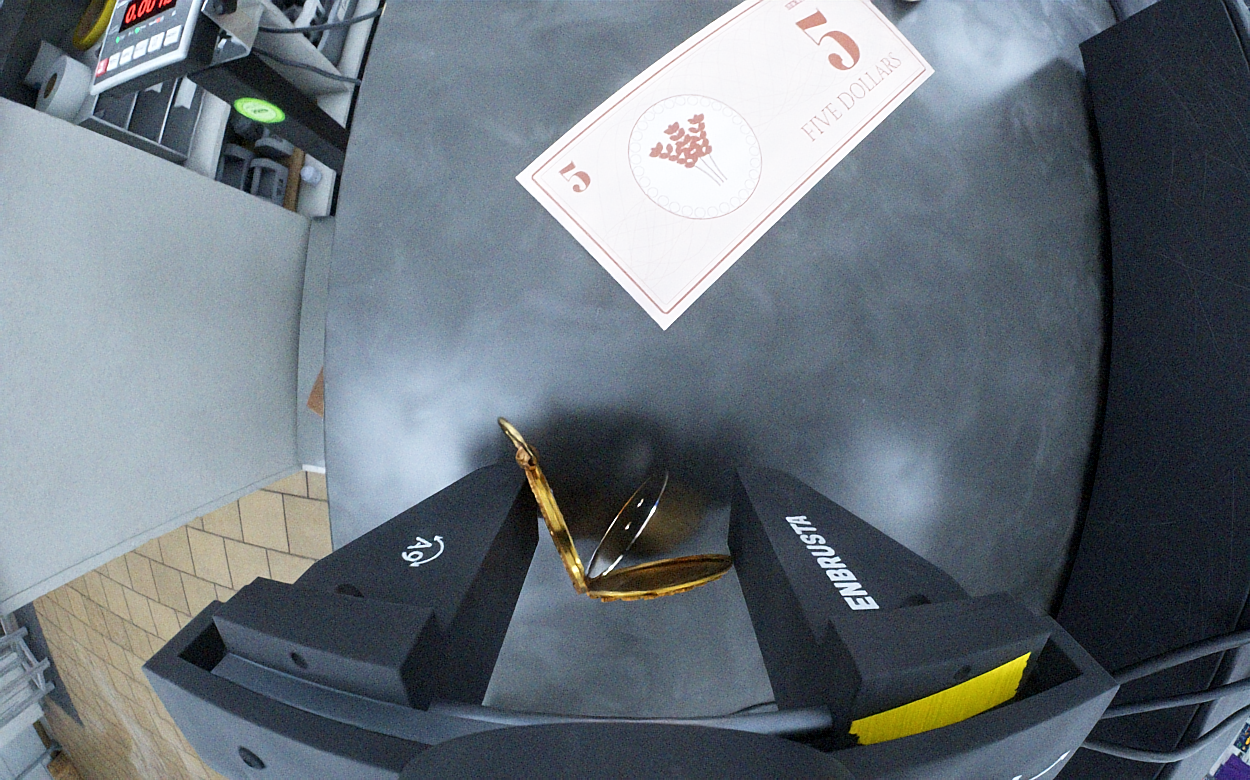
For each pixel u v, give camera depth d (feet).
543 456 0.471
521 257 0.452
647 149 0.450
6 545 0.659
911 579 0.247
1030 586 0.545
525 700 0.495
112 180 1.189
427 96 0.428
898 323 0.488
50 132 0.739
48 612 3.545
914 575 0.251
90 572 3.633
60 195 0.900
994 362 0.503
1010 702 0.164
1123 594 0.409
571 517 0.478
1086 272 0.508
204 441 2.105
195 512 1.987
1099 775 0.322
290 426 3.073
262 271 2.578
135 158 1.298
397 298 0.446
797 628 0.233
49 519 0.932
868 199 0.473
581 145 0.444
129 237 1.386
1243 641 0.179
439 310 0.450
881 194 0.474
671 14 0.439
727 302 0.471
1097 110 0.453
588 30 0.434
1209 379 0.313
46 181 0.800
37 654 3.493
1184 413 0.353
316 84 2.979
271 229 2.602
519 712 0.179
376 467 0.458
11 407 0.764
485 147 0.439
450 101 0.431
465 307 0.452
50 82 0.796
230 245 2.205
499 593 0.302
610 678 0.499
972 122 0.475
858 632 0.181
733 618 0.503
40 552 0.846
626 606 0.492
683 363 0.473
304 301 2.731
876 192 0.473
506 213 0.447
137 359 1.548
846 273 0.478
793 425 0.488
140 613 3.761
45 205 0.828
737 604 0.502
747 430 0.484
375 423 0.455
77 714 3.698
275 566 3.885
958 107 0.472
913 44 0.460
